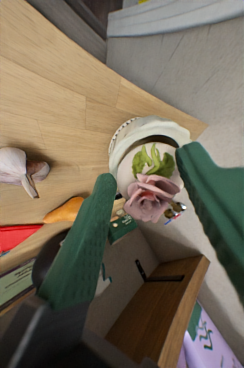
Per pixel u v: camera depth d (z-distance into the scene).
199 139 0.405
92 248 0.051
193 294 0.349
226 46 0.344
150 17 0.504
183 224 0.513
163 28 0.459
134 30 0.570
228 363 0.348
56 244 0.340
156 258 0.713
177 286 0.387
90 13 0.687
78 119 0.151
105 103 0.154
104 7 0.703
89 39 0.733
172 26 0.434
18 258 0.368
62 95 0.128
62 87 0.124
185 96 0.426
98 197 0.064
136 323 0.378
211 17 0.356
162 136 0.099
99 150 0.207
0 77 0.105
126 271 0.607
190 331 0.359
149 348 0.284
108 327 0.472
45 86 0.118
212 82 0.366
